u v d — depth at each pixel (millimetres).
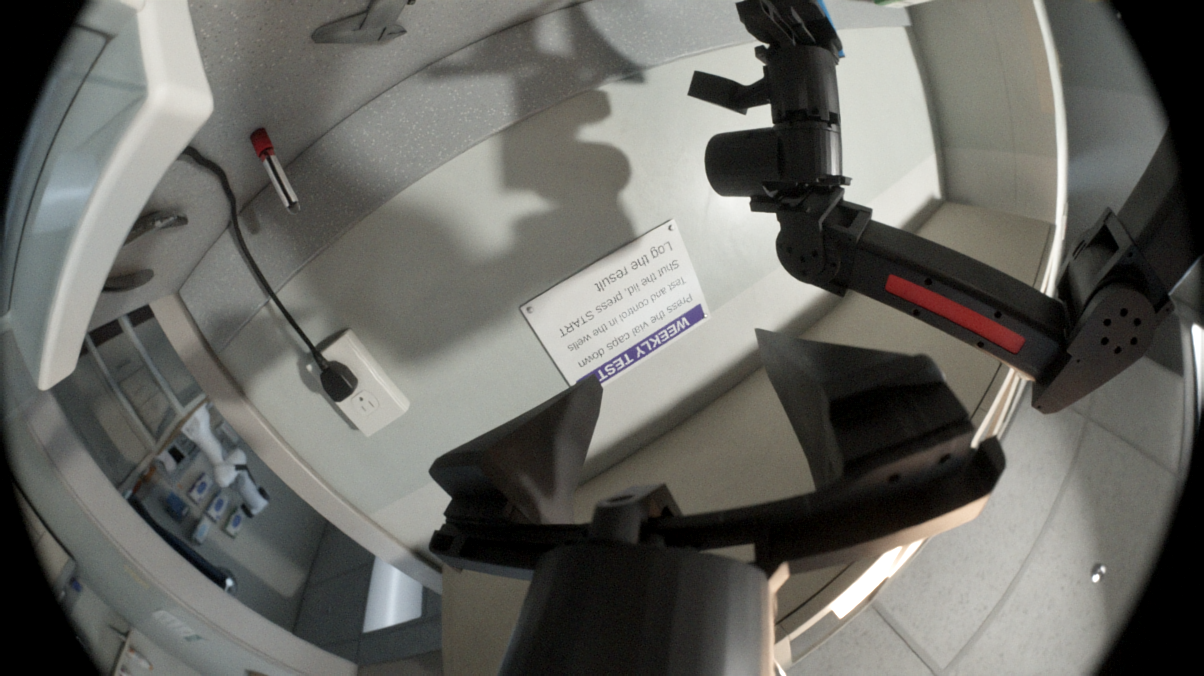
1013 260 339
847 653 571
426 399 385
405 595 1441
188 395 1244
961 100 411
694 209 405
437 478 105
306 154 241
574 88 302
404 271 332
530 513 106
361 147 260
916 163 517
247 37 78
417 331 357
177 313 226
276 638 541
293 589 1566
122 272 104
